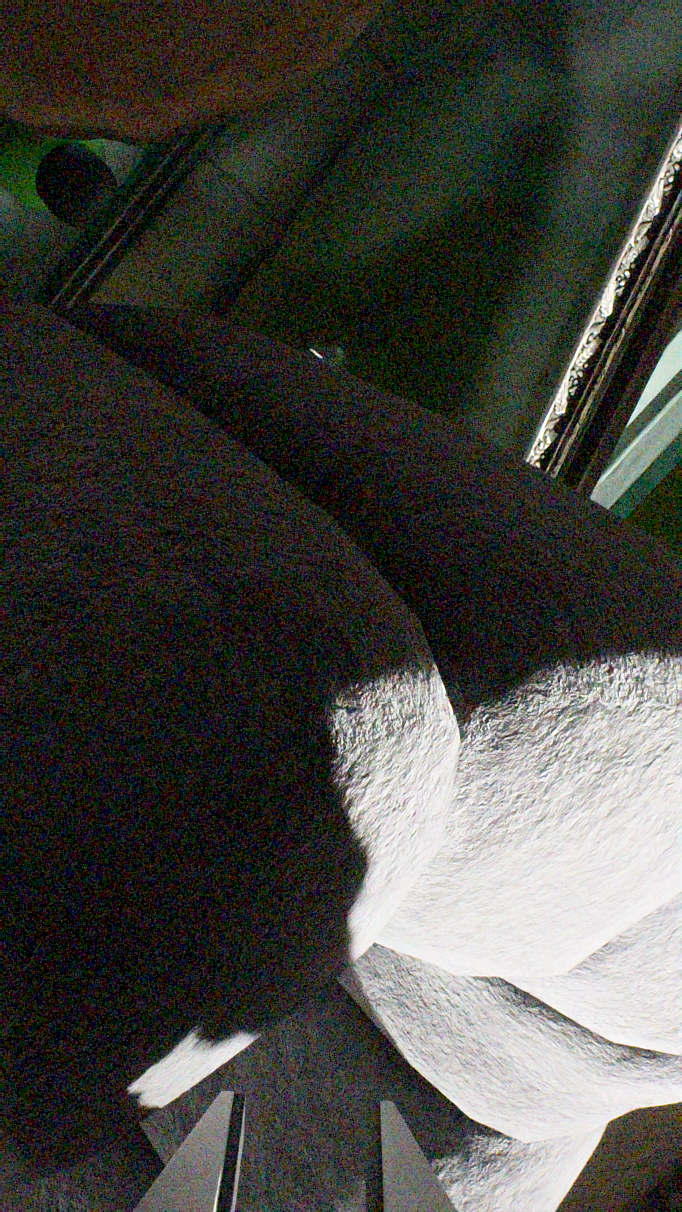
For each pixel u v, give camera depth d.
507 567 0.182
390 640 0.159
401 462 0.200
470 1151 0.349
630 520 1.045
